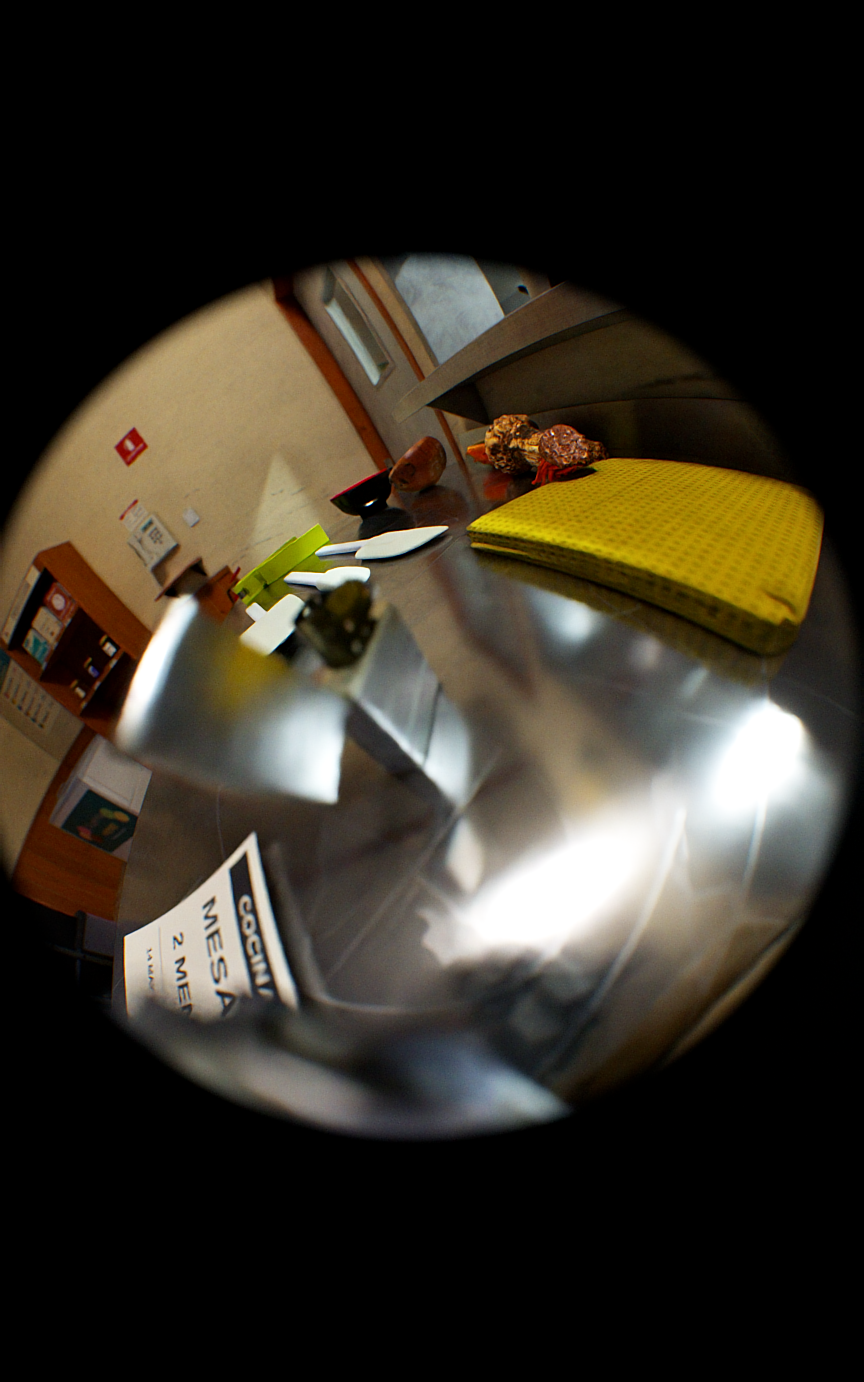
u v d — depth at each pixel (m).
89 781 1.134
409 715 0.084
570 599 0.107
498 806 0.071
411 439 0.901
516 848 0.062
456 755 0.086
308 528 1.380
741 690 0.054
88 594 0.936
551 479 0.177
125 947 0.075
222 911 0.078
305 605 0.069
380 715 0.071
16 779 0.997
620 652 0.081
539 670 0.092
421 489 0.399
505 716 0.087
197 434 0.867
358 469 1.264
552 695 0.084
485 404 0.387
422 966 0.051
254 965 0.060
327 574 0.233
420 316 0.288
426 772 0.087
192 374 0.653
